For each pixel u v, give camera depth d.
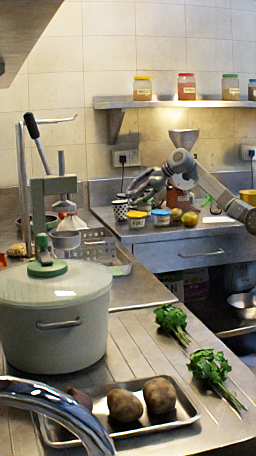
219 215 2.404
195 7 2.591
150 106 2.370
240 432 0.776
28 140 2.524
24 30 0.521
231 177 2.877
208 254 2.169
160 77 2.640
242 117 2.837
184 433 0.787
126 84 2.597
